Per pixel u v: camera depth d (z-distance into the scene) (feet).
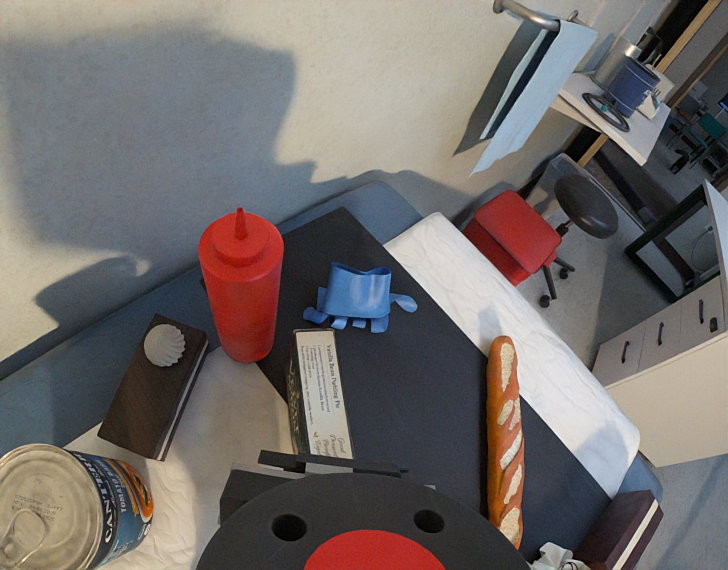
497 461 1.045
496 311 1.451
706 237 6.584
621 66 2.611
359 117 1.401
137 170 0.860
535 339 1.420
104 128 0.695
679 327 3.449
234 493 0.430
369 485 0.233
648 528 0.914
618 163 9.784
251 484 0.455
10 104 0.485
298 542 0.174
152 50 0.637
